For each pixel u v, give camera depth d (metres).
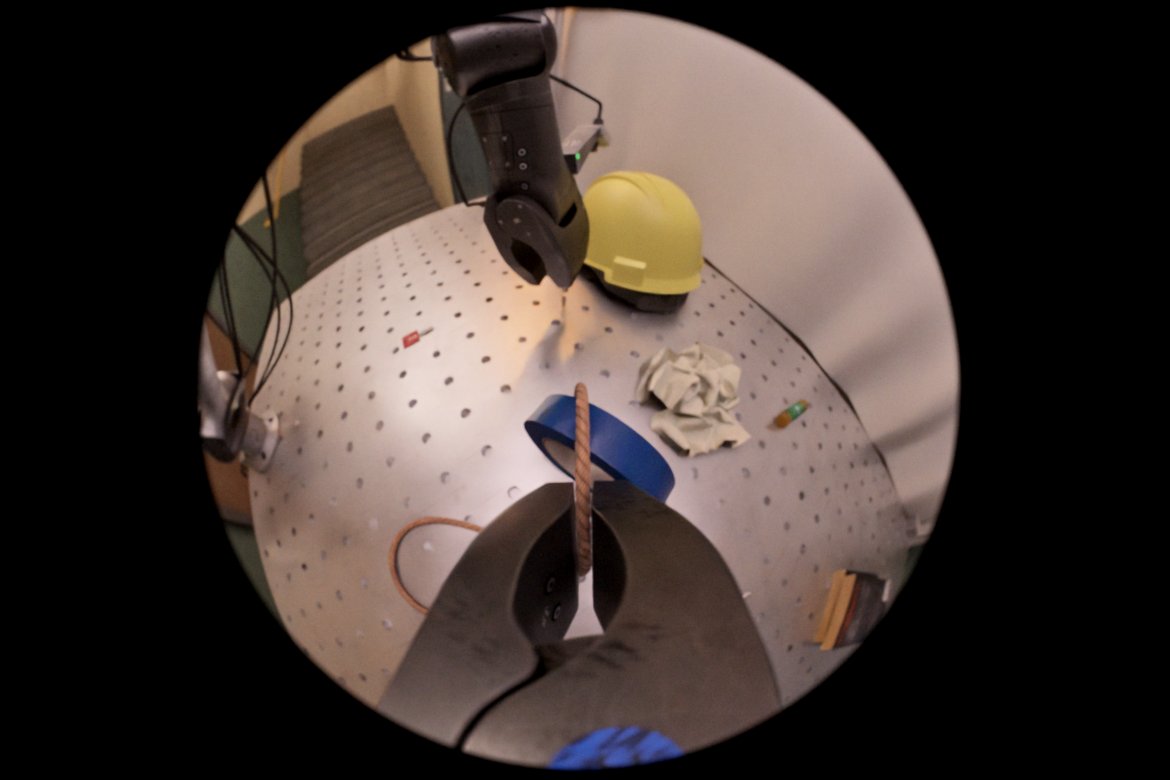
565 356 0.294
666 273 0.291
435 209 2.094
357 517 0.172
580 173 0.566
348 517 0.169
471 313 0.320
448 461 0.219
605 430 0.127
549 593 0.062
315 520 0.154
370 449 0.212
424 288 0.346
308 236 1.376
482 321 0.313
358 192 1.638
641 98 0.289
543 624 0.054
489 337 0.300
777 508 0.213
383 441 0.219
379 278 0.363
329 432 0.211
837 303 0.271
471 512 0.198
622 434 0.126
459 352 0.285
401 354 0.277
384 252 0.417
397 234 0.464
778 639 0.124
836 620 0.098
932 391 0.119
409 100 1.076
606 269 0.313
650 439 0.250
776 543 0.191
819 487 0.224
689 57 0.139
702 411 0.237
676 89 0.220
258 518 0.117
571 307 0.338
